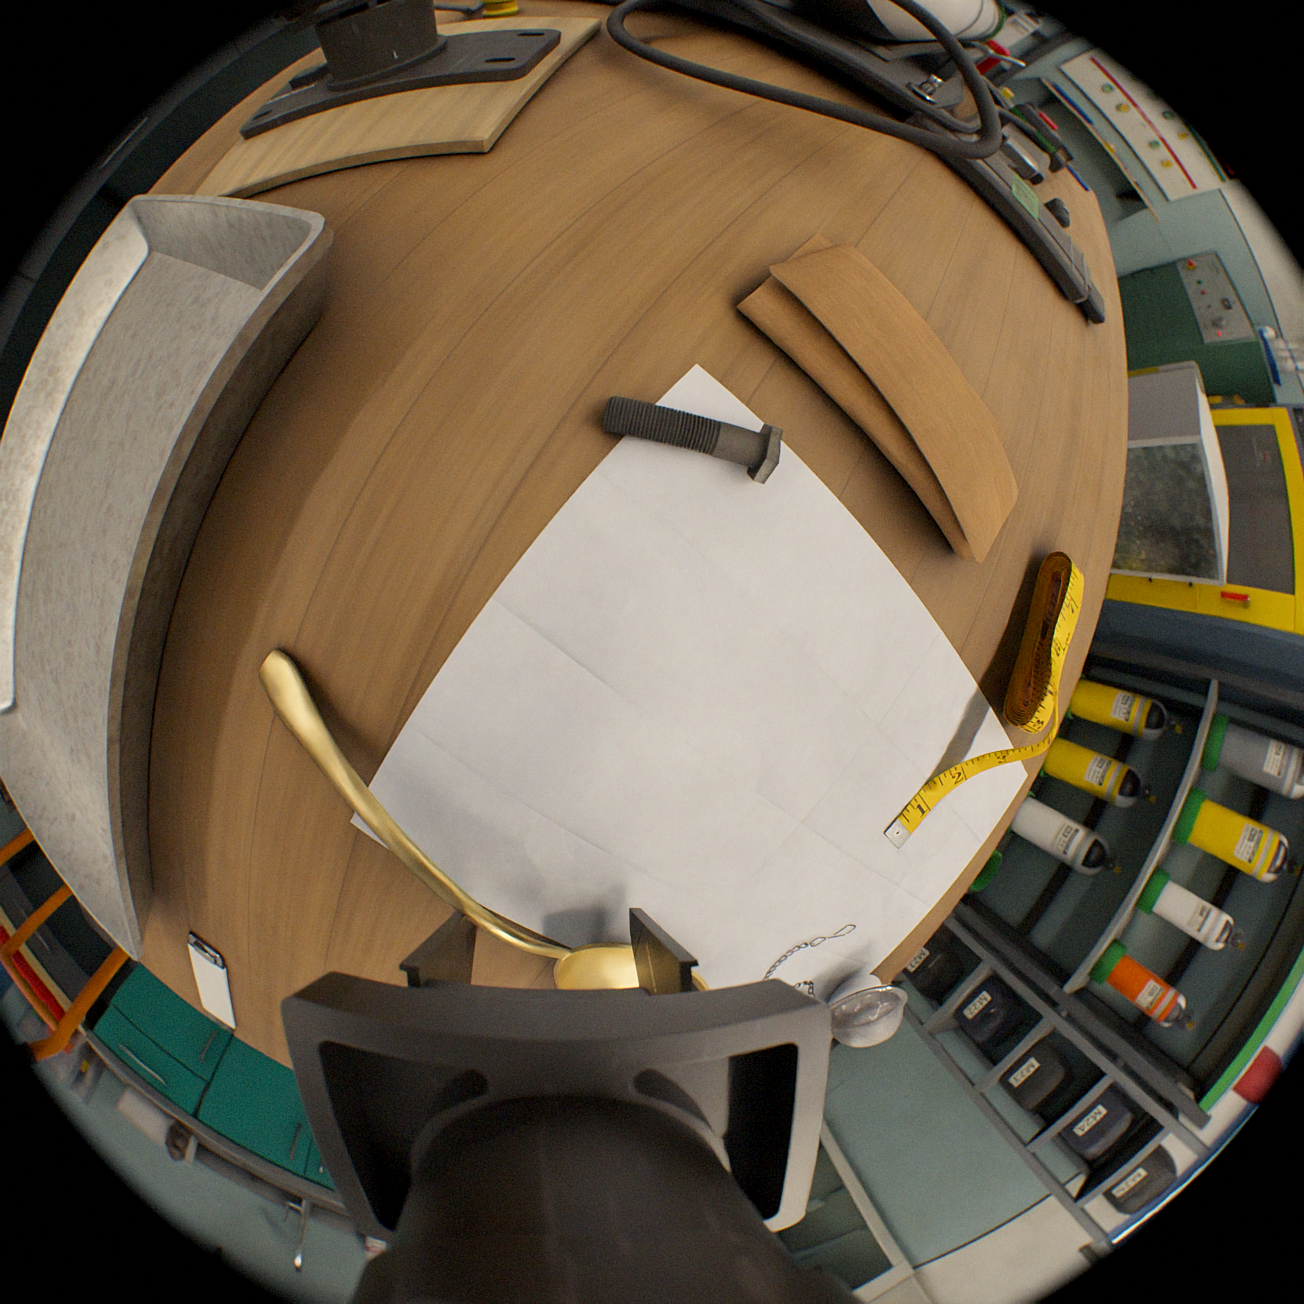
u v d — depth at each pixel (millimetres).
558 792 146
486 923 121
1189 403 359
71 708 80
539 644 136
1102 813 1072
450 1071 51
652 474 133
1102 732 1223
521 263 109
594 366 123
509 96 72
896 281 135
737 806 161
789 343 125
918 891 200
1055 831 1081
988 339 150
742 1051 54
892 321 113
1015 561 174
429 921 146
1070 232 152
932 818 189
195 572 102
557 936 157
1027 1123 496
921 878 198
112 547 82
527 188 100
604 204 108
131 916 73
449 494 122
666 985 95
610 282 117
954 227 134
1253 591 406
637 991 80
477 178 94
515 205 102
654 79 87
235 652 112
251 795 121
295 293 69
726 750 156
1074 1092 445
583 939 160
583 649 139
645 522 136
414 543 122
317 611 119
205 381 59
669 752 151
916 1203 502
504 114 77
